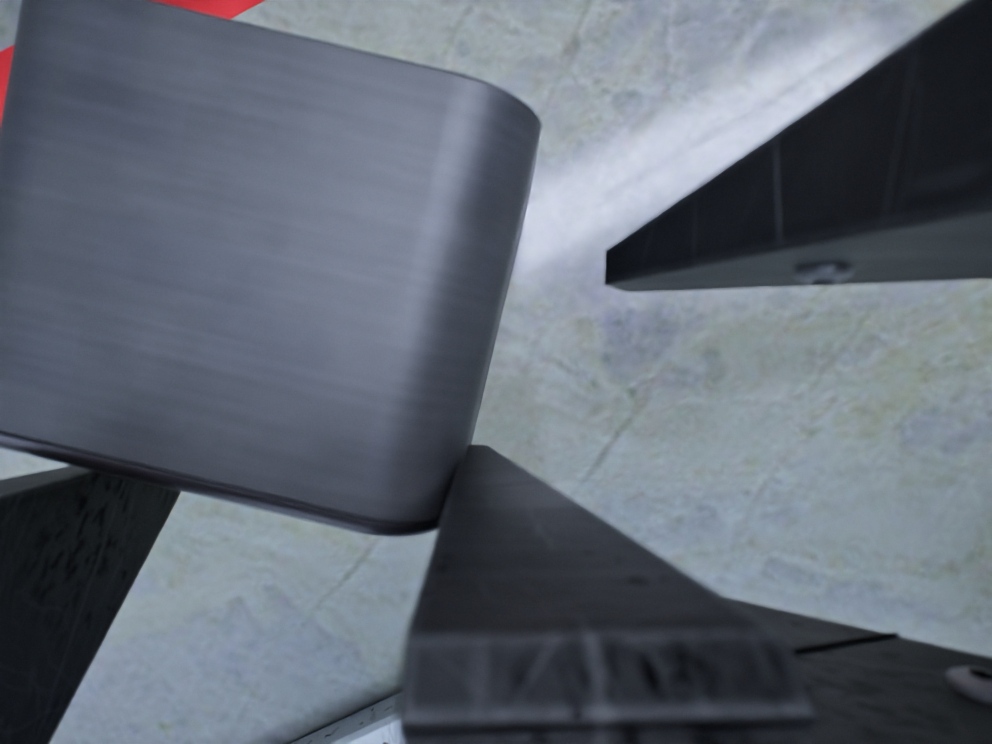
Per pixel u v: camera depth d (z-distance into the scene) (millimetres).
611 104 182
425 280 92
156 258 93
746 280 78
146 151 92
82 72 92
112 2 91
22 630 87
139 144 92
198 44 91
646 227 77
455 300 94
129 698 197
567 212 185
